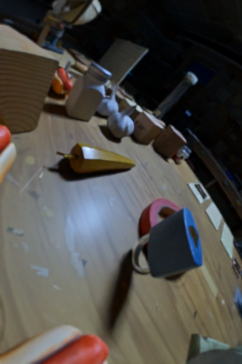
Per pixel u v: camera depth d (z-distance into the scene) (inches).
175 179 13.81
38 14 39.96
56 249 3.86
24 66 3.15
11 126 4.73
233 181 56.06
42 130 6.41
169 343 3.57
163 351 3.24
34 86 4.08
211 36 54.36
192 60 75.35
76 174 6.21
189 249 3.18
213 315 5.69
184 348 3.62
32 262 3.20
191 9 41.99
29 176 4.65
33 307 2.49
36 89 4.26
